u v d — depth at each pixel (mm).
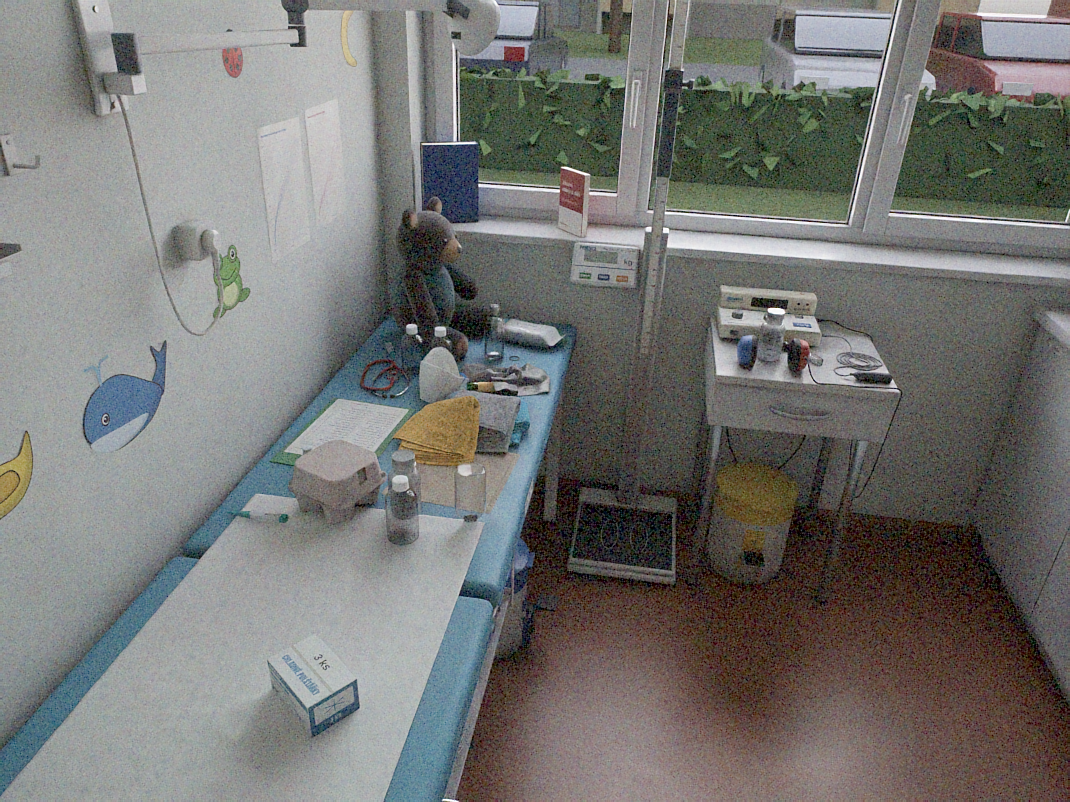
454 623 1319
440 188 2448
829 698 2060
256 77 1640
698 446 2580
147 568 1441
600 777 1831
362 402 1992
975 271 2251
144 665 1215
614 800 1780
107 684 1179
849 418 2043
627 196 2487
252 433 1786
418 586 1394
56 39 1097
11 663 1136
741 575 2437
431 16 2357
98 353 1249
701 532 2337
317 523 1546
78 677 1192
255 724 1126
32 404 1123
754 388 2047
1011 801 1811
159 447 1438
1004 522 2393
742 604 2367
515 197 2547
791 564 2541
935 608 2379
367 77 2245
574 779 1824
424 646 1268
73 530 1235
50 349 1147
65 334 1173
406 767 1074
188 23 1391
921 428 2540
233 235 1615
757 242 2434
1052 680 2141
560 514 2740
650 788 1810
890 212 2415
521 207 2560
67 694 1163
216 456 1641
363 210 2323
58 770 1050
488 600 1408
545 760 1867
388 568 1431
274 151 1747
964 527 2669
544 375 2127
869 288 2360
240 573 1407
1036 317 2271
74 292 1183
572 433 2762
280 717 1137
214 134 1508
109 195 1236
